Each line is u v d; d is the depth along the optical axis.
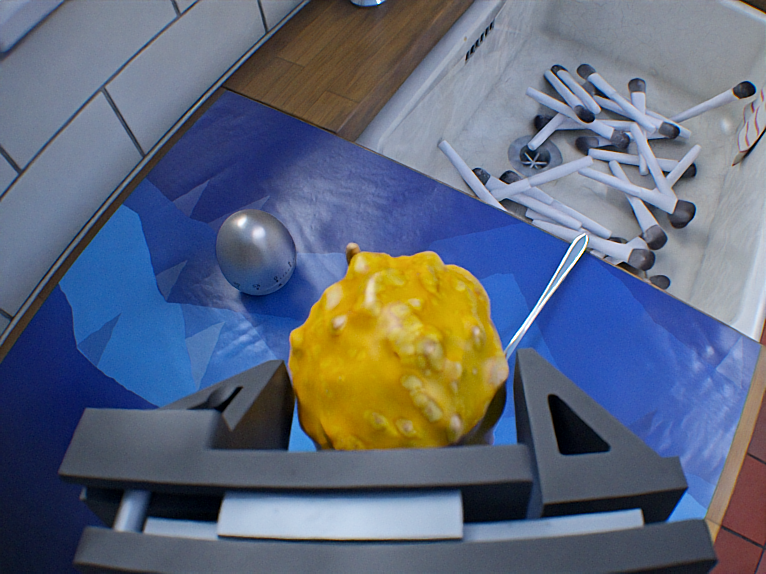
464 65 0.672
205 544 0.080
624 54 0.853
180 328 0.428
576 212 0.736
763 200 0.522
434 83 0.611
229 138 0.510
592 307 0.422
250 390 0.126
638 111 0.781
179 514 0.098
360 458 0.090
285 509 0.087
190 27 0.469
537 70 0.892
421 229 0.458
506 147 0.821
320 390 0.133
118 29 0.398
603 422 0.119
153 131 0.498
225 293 0.439
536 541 0.076
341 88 0.533
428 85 0.599
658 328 0.412
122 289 0.445
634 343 0.407
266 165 0.494
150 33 0.431
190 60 0.493
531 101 0.861
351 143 0.500
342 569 0.076
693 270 0.703
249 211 0.386
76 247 0.467
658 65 0.830
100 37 0.386
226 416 0.112
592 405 0.124
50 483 0.375
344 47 0.560
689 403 0.385
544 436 0.119
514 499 0.089
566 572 0.072
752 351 0.399
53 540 0.356
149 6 0.413
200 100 0.532
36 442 0.389
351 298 0.144
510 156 0.811
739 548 1.102
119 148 0.468
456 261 0.444
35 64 0.344
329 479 0.088
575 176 0.794
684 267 0.719
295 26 0.580
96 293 0.445
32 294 0.444
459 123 0.774
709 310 0.560
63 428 0.394
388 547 0.078
